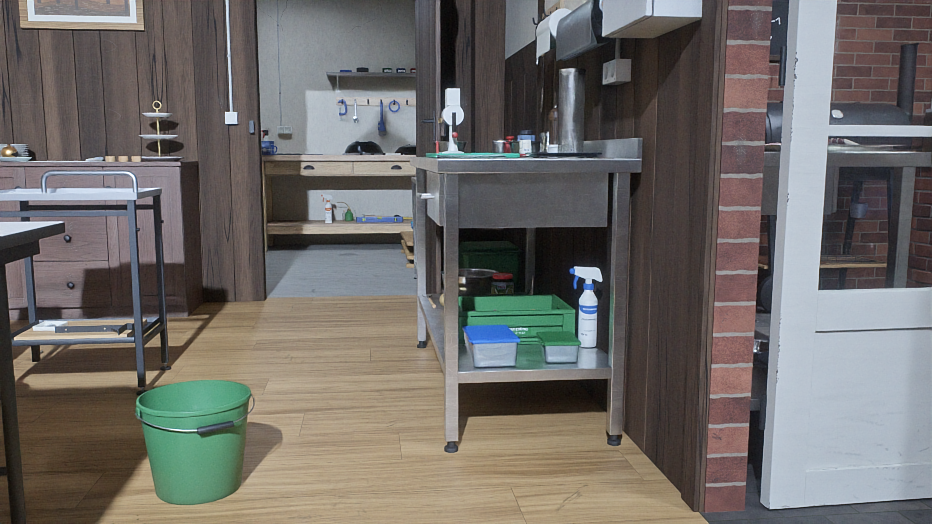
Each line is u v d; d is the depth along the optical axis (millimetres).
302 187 7848
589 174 2374
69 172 3082
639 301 2421
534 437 2532
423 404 2864
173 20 4574
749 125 1872
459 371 2376
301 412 2774
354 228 7382
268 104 7698
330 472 2252
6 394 1718
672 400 2165
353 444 2469
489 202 2351
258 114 4726
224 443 2044
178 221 4291
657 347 2277
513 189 2354
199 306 4694
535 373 2397
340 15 7658
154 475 2060
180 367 3356
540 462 2327
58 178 4189
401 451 2412
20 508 1760
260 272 4834
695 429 1980
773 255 4534
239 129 4701
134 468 2279
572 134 2721
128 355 3554
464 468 2282
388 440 2504
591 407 2832
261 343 3781
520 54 4200
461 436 2540
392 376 3223
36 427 2619
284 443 2477
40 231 1673
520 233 4278
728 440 1981
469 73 4812
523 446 2454
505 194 2353
